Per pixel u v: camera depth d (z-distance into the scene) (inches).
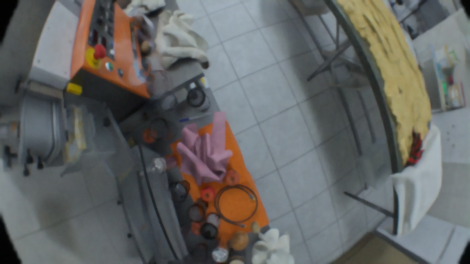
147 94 19.51
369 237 47.44
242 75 55.88
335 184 53.25
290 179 53.55
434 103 34.53
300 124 54.74
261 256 21.83
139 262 19.32
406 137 19.77
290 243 51.85
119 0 20.43
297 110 55.05
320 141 54.33
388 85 21.36
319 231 52.03
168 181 24.22
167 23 19.77
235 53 56.45
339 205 52.65
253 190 24.04
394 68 21.53
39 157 4.53
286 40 56.84
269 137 54.50
